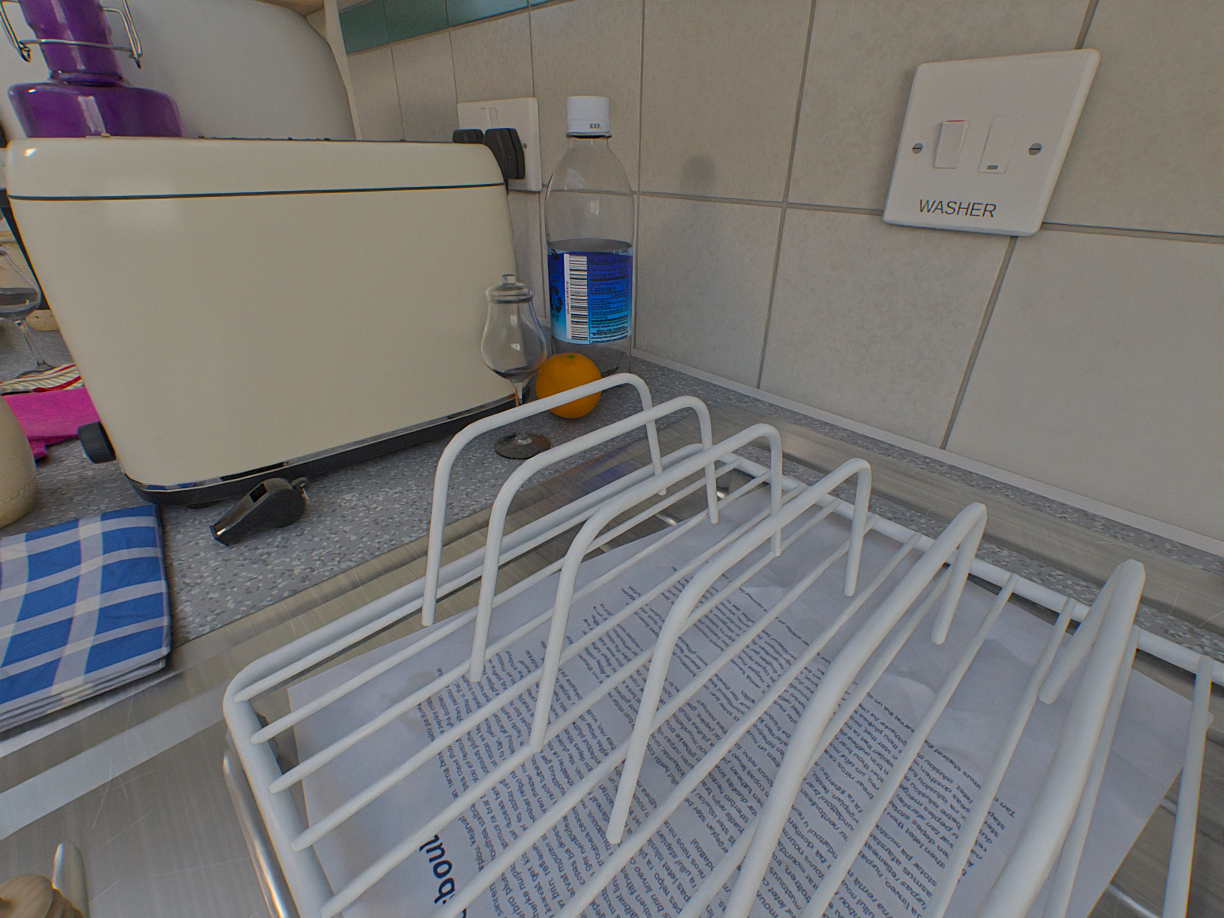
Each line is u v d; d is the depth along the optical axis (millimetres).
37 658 222
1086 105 280
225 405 304
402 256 333
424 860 167
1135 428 308
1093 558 289
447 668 228
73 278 257
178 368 286
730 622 252
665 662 131
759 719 209
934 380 376
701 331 506
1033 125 290
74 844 173
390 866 145
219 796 186
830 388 433
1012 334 335
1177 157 264
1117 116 273
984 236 329
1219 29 243
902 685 223
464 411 399
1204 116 254
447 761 193
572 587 154
